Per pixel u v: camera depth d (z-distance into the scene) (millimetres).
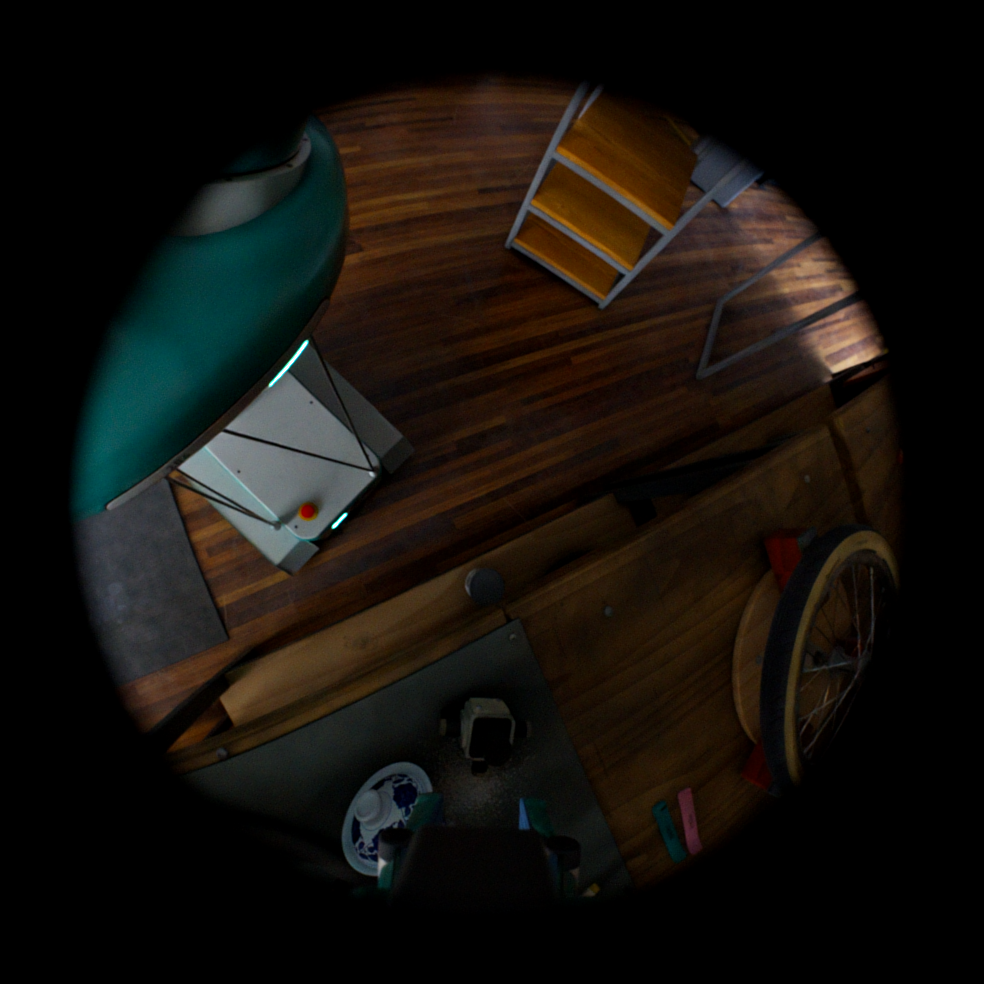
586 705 401
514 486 1319
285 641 1075
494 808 360
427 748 350
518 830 81
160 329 242
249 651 1006
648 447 1489
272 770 309
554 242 1400
